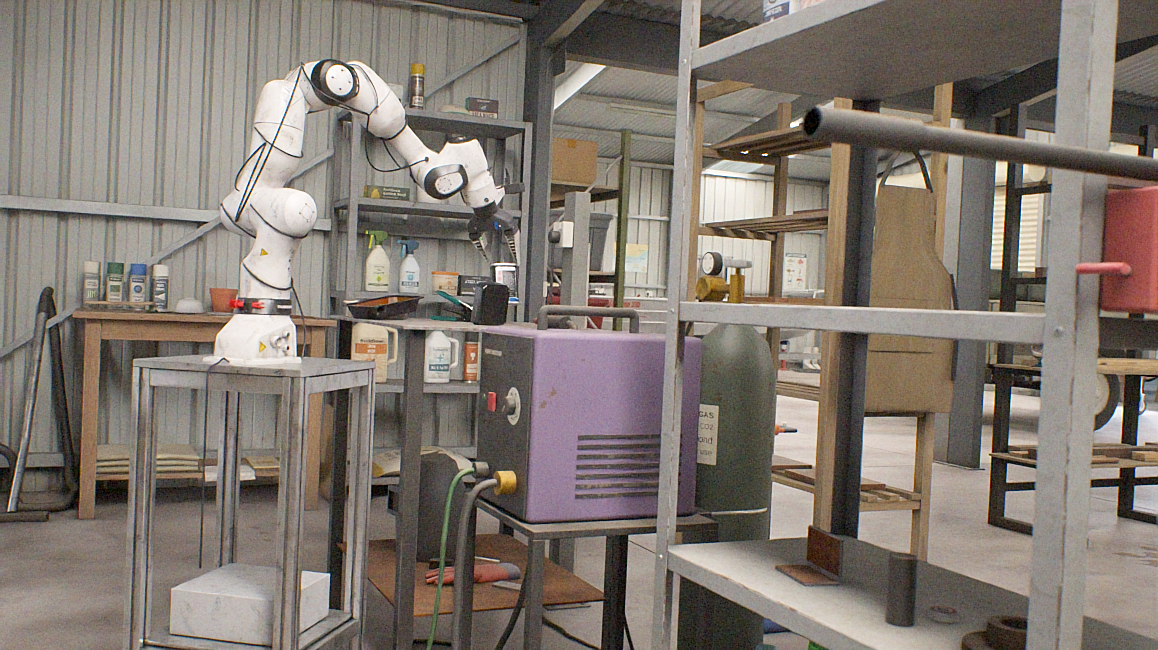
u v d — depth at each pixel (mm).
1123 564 4044
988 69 1614
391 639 2770
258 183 2342
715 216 16367
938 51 1520
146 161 4626
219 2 4726
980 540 4368
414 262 4864
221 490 2560
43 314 4354
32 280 4458
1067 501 1028
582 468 1897
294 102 2338
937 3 1290
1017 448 4645
